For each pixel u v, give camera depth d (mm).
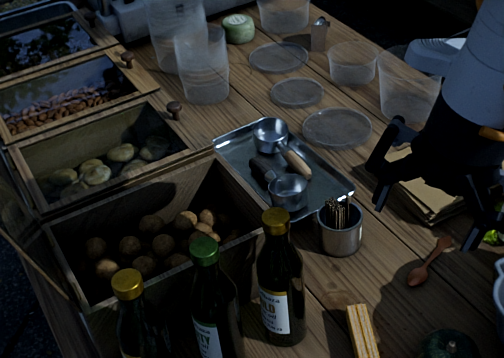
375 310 875
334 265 939
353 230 920
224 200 1003
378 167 661
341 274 926
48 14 1509
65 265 820
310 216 994
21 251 667
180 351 850
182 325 855
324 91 1272
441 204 971
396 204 1023
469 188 614
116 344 811
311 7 1539
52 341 1941
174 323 845
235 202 960
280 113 1229
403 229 982
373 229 986
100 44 1223
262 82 1313
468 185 611
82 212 892
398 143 638
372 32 3164
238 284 869
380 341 838
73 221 892
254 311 889
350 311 846
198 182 969
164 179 934
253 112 1238
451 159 584
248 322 876
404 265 929
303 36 1439
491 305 867
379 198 677
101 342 796
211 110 1253
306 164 1106
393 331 848
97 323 775
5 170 1162
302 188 1039
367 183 1064
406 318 861
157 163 945
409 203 1000
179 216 909
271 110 1238
